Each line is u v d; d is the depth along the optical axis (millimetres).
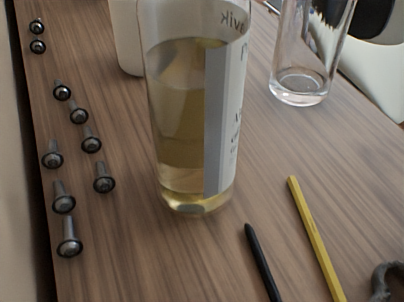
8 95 388
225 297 264
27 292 254
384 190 330
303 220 303
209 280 272
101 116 397
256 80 443
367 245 293
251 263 282
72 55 478
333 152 361
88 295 265
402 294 267
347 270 279
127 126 386
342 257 286
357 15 780
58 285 270
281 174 342
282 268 279
